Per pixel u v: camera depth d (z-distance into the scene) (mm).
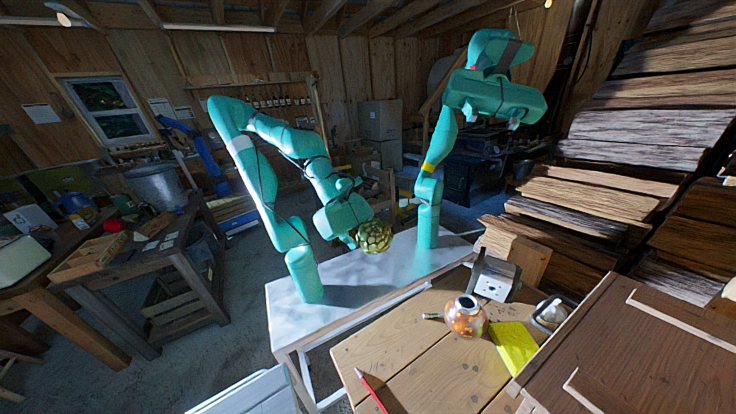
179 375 1282
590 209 673
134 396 1207
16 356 1336
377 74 4382
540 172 830
